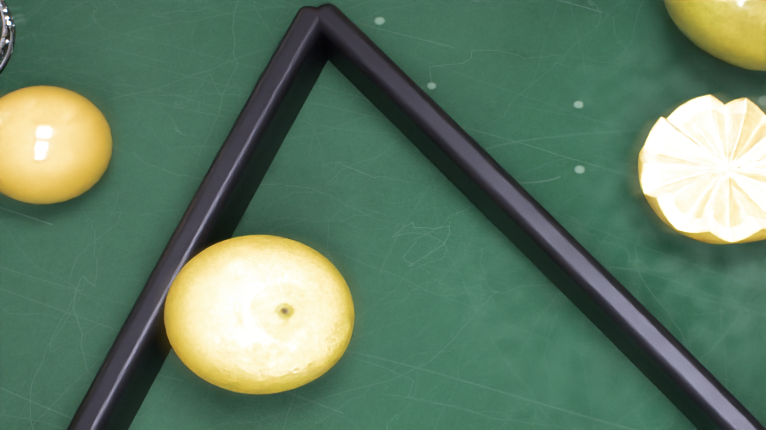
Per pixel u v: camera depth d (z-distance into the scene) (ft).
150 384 1.925
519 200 1.884
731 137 1.891
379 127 2.050
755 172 1.871
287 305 1.727
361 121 2.054
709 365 1.911
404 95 1.942
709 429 1.826
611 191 1.999
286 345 1.743
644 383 1.908
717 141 1.886
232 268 1.754
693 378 1.794
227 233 1.973
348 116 2.058
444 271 1.975
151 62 2.104
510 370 1.924
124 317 1.978
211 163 2.046
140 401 1.914
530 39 2.082
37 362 1.963
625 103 2.042
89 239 2.018
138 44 2.115
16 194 1.939
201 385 1.941
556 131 2.033
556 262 1.862
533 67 2.068
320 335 1.756
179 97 2.082
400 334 1.949
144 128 2.069
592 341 1.931
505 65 2.071
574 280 1.853
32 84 2.103
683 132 1.907
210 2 2.131
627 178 2.004
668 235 1.974
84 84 2.098
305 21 1.987
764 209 1.866
